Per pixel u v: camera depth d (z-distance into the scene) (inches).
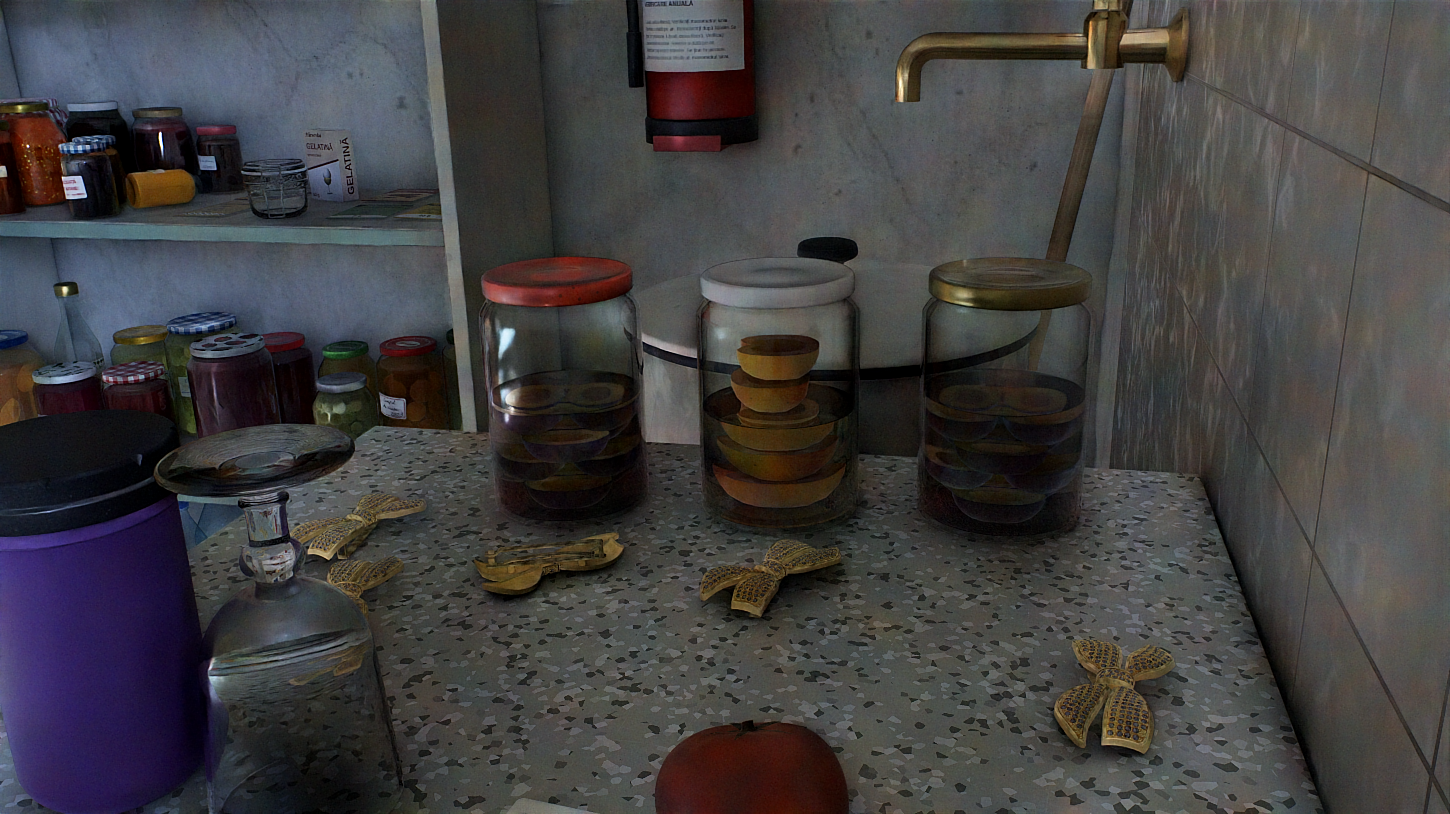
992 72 63.73
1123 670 19.91
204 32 73.39
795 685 20.84
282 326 78.68
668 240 70.71
